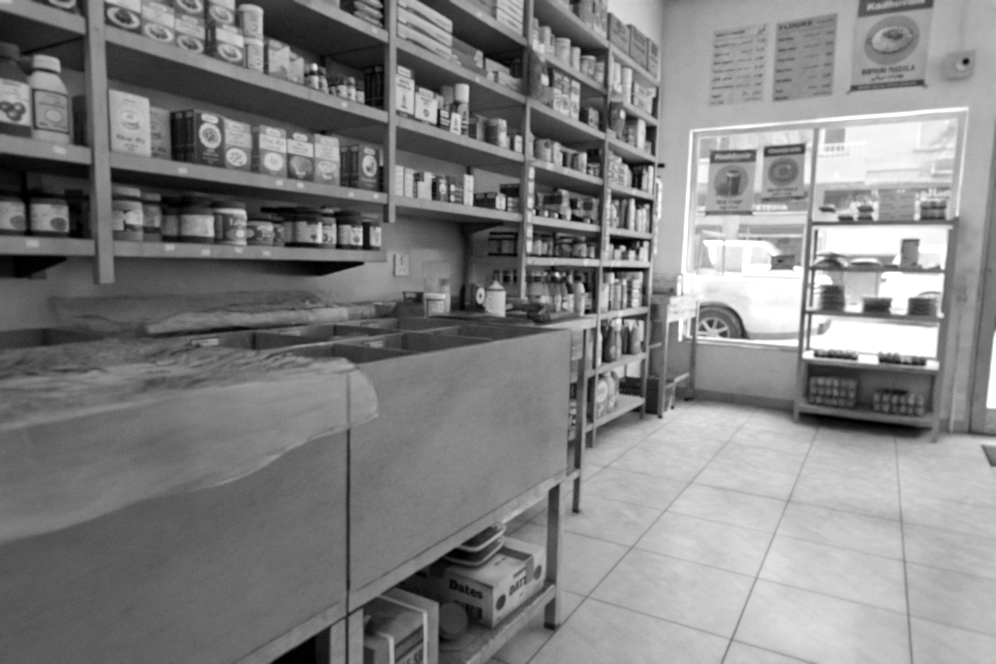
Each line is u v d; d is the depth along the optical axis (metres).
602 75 3.633
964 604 2.183
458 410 1.427
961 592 2.264
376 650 1.284
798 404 4.620
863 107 4.666
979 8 4.296
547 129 3.462
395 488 1.262
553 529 1.930
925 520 2.909
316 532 1.094
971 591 2.273
